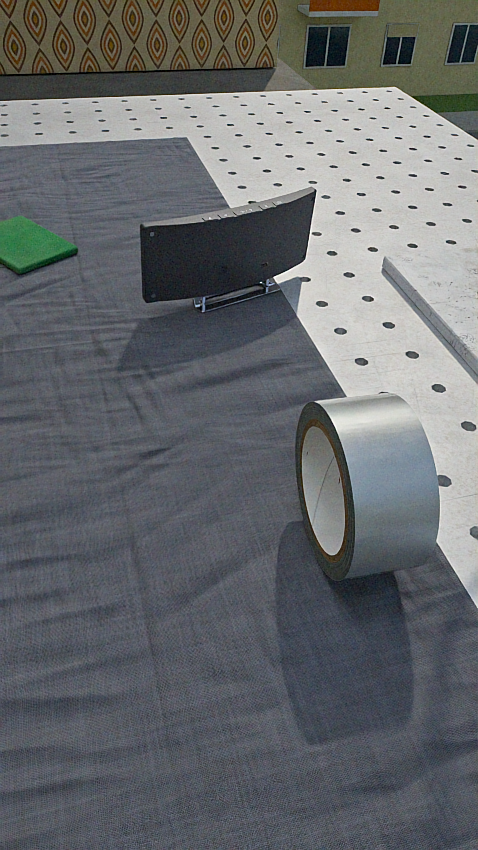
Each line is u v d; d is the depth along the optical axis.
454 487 0.476
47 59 3.732
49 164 0.907
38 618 0.383
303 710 0.348
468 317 0.624
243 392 0.547
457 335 0.600
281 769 0.325
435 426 0.526
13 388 0.540
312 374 0.570
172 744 0.332
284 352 0.593
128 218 0.788
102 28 3.704
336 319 0.639
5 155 0.926
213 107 1.132
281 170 0.926
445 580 0.414
